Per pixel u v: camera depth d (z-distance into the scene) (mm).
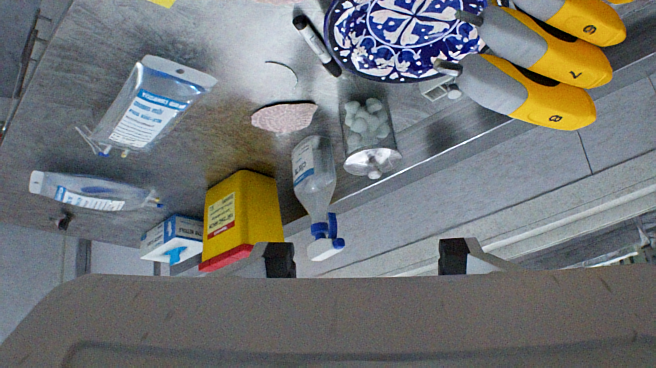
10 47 1642
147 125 691
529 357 99
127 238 1277
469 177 865
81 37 561
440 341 104
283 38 634
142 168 917
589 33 330
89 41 571
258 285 132
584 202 702
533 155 785
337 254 1047
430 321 112
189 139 843
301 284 132
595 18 314
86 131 765
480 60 329
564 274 128
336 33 591
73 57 592
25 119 698
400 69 680
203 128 816
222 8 565
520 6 309
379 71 676
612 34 331
